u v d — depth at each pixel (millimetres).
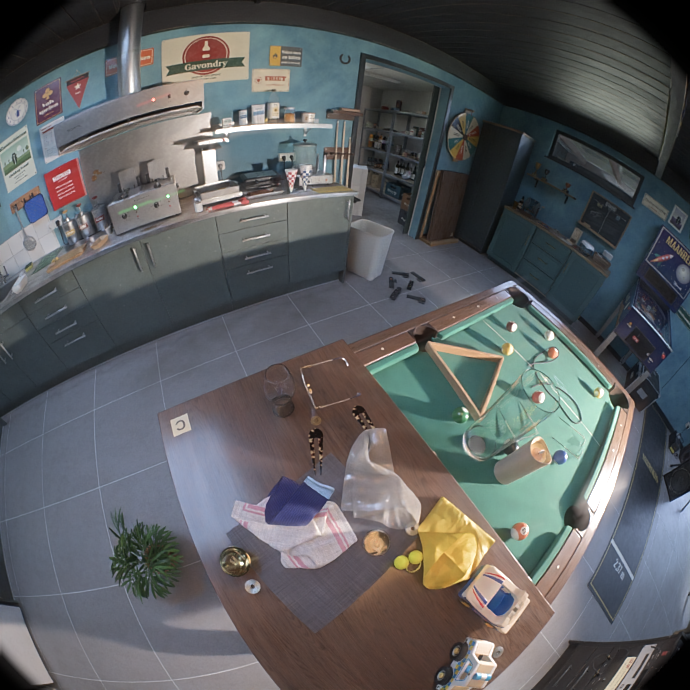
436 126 2194
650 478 1174
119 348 1631
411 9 655
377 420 633
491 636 286
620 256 1818
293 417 620
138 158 1164
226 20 634
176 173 1421
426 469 557
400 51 1274
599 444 669
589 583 763
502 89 1828
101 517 932
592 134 1341
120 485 1087
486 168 2592
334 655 283
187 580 855
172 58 725
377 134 4276
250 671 584
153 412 1424
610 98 563
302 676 244
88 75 443
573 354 986
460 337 962
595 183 1699
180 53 723
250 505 467
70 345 1269
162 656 516
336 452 572
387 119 3875
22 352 985
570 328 2478
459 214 3314
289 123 1421
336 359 748
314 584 383
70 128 522
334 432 604
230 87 1125
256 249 1728
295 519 444
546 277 2577
